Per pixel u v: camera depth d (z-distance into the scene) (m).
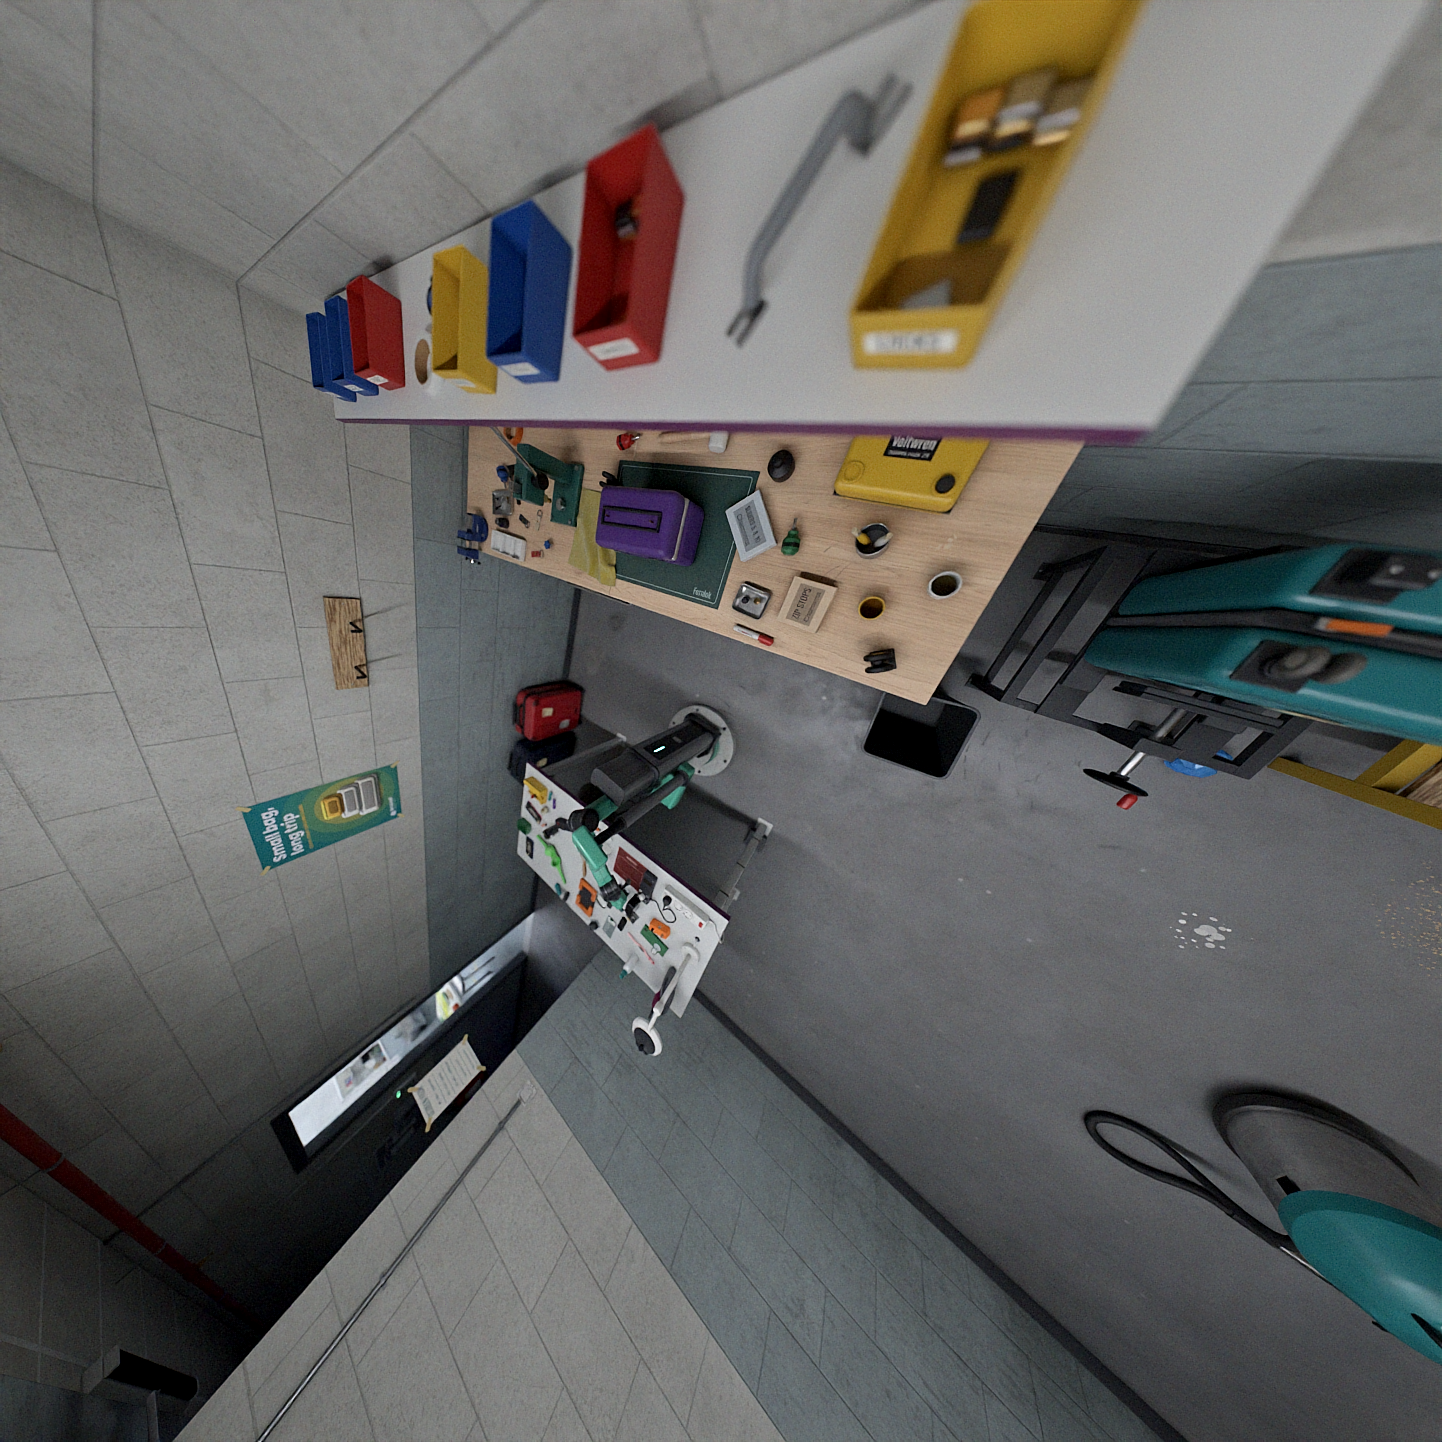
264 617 1.300
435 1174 1.627
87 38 0.447
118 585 1.027
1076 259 0.249
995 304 0.248
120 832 1.222
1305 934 1.062
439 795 2.270
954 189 0.272
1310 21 0.190
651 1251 1.582
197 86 0.472
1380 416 0.492
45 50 0.475
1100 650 0.846
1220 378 0.502
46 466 0.876
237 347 1.028
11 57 0.497
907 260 0.295
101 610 1.020
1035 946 1.443
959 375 0.293
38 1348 1.220
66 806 1.107
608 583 1.255
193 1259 2.161
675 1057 2.248
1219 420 0.573
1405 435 0.510
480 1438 1.170
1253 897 1.105
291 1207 2.694
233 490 1.127
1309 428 0.542
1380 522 0.711
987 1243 1.785
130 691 1.120
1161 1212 1.374
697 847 2.388
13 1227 1.284
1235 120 0.207
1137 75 0.222
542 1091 1.962
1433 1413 1.087
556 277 0.475
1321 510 0.724
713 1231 1.673
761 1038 2.390
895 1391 1.419
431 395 0.724
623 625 2.386
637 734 2.507
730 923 2.351
